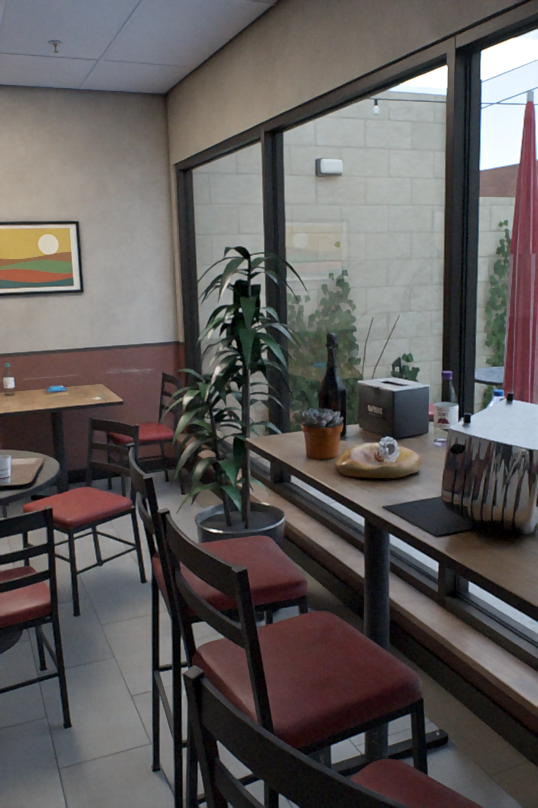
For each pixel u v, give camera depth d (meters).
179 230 5.377
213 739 0.947
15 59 4.284
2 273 5.049
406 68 2.624
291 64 3.412
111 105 5.156
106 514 3.490
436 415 2.124
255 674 1.272
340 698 1.417
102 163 5.198
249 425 3.237
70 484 5.469
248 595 1.239
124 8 3.488
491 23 2.206
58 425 4.892
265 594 1.911
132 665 2.973
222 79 4.237
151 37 3.951
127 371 5.518
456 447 1.410
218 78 4.294
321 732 1.358
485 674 2.331
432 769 2.316
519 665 2.339
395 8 2.616
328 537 3.468
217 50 4.292
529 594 1.193
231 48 4.064
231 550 2.143
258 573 1.985
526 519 1.373
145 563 3.986
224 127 4.284
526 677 2.271
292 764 0.772
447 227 2.501
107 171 5.220
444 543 1.416
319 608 3.416
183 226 5.354
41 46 4.048
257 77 3.781
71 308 5.281
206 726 0.913
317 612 1.774
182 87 4.925
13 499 2.804
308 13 3.211
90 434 3.828
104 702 2.724
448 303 2.539
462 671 2.649
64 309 5.263
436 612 2.706
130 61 4.407
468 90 2.409
